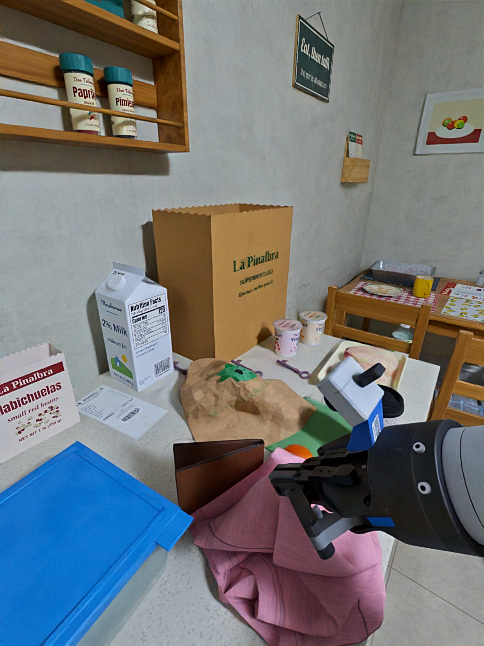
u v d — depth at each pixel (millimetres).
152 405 593
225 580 333
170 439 517
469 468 171
